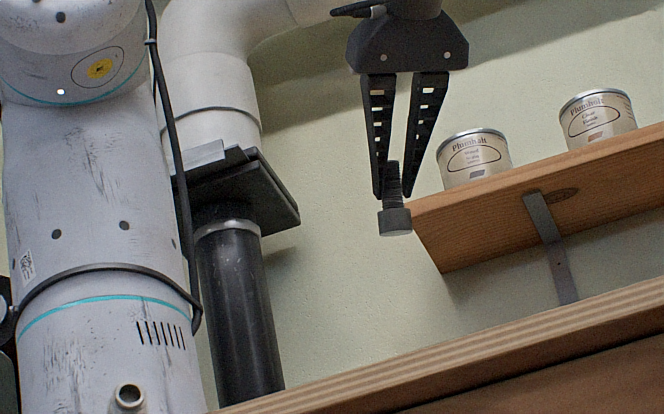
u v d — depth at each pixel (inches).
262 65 80.99
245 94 74.57
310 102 79.26
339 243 75.54
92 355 47.28
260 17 76.42
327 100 79.03
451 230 70.40
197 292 50.65
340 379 43.21
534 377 42.80
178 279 50.19
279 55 80.95
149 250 49.61
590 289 71.04
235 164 70.99
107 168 50.44
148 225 50.09
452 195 68.93
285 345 74.13
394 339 72.71
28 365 48.34
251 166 70.71
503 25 77.96
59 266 48.86
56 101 52.83
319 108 78.96
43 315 48.45
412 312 73.01
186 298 50.00
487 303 72.16
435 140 76.38
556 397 42.39
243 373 68.10
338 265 75.08
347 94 78.84
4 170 52.17
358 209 76.01
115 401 45.33
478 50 77.77
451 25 60.70
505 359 42.47
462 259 72.52
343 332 73.57
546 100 75.59
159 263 49.64
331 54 80.09
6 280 64.66
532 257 72.46
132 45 52.52
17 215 50.63
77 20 50.00
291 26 77.47
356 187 76.53
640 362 42.13
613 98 70.21
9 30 50.55
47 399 47.18
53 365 47.55
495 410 42.72
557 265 71.70
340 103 78.74
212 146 70.16
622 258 71.21
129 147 51.21
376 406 43.46
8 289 64.46
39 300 48.74
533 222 70.96
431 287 73.26
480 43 77.91
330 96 79.07
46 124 52.74
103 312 47.95
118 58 52.22
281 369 69.09
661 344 42.17
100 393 46.61
